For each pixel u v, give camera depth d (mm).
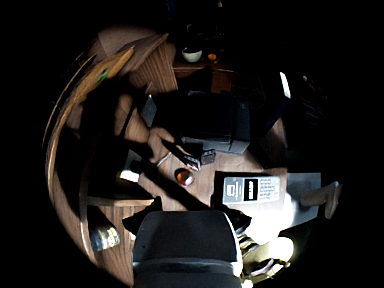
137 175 390
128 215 227
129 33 230
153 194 393
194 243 80
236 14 1304
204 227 105
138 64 174
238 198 343
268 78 1631
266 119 364
